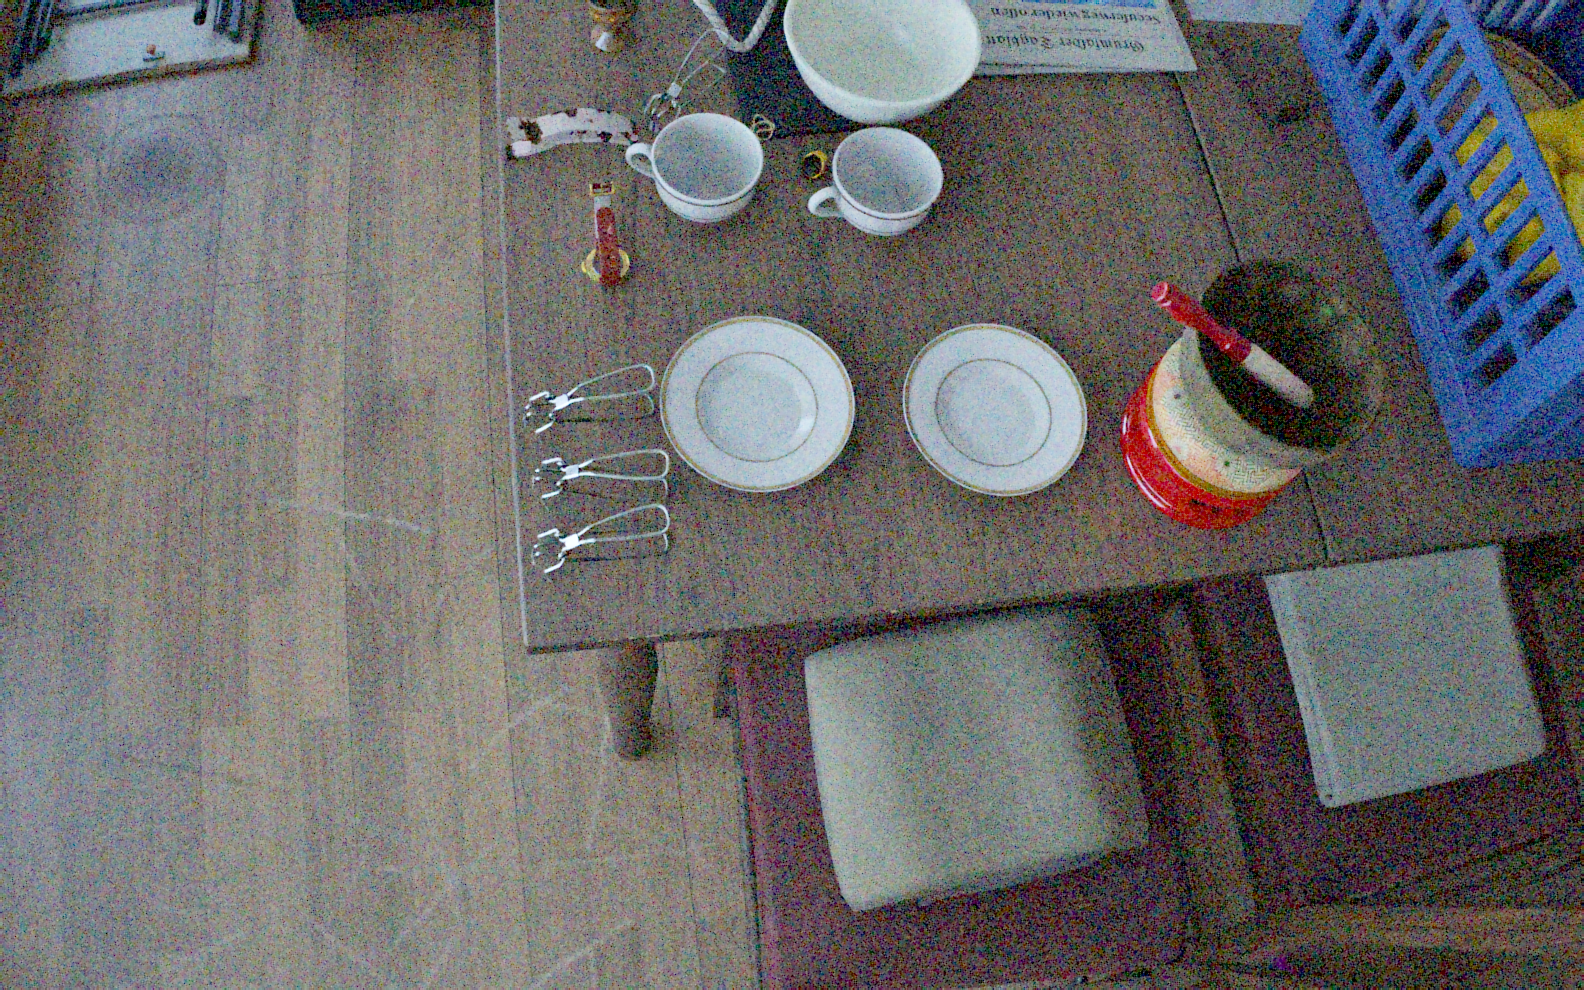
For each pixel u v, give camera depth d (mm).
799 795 1173
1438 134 1007
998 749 1152
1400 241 1089
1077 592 970
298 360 1800
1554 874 1066
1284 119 1154
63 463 1707
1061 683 1164
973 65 1040
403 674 1647
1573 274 860
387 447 1763
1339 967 1602
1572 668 1799
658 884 1578
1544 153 1089
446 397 1799
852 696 1164
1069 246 1083
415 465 1756
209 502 1708
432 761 1609
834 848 1140
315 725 1610
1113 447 1015
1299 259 1105
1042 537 980
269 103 1966
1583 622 1831
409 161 1943
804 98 1112
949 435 994
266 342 1806
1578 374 871
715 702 1585
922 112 1044
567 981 1522
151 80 1969
